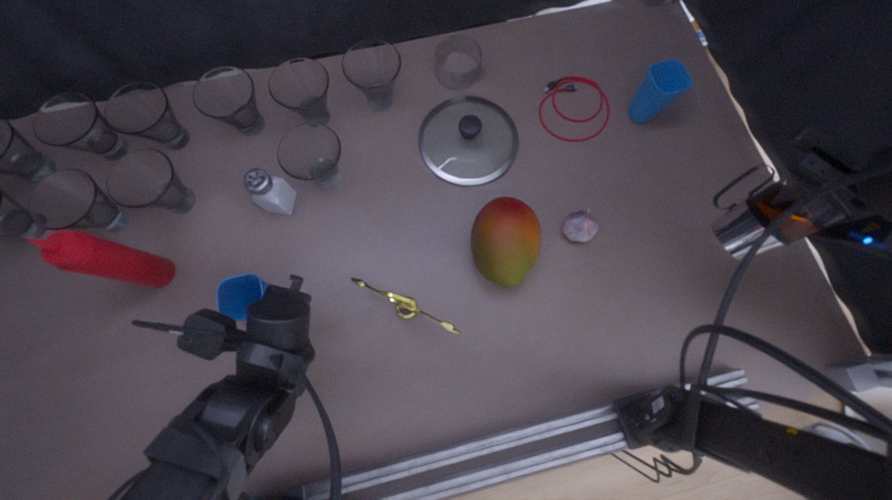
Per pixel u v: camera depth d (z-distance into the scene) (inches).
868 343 22.85
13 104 26.26
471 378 22.55
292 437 21.69
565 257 24.56
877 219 14.02
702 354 22.93
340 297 23.86
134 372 22.64
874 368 21.33
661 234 24.99
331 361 22.81
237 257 24.56
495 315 23.56
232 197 25.69
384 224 25.17
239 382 14.29
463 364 22.77
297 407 22.12
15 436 21.70
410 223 25.19
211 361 22.81
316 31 26.93
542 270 24.33
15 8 20.71
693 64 28.63
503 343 23.10
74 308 23.67
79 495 20.90
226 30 25.02
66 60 24.08
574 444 20.91
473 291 23.96
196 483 10.34
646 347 23.04
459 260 24.51
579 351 22.98
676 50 28.98
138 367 22.72
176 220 25.25
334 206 25.52
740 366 22.74
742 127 27.17
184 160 26.45
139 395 22.29
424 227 25.12
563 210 25.44
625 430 20.84
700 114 27.46
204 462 10.68
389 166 26.32
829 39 21.32
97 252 18.68
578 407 22.12
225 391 12.98
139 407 22.12
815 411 10.57
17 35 21.89
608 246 24.77
